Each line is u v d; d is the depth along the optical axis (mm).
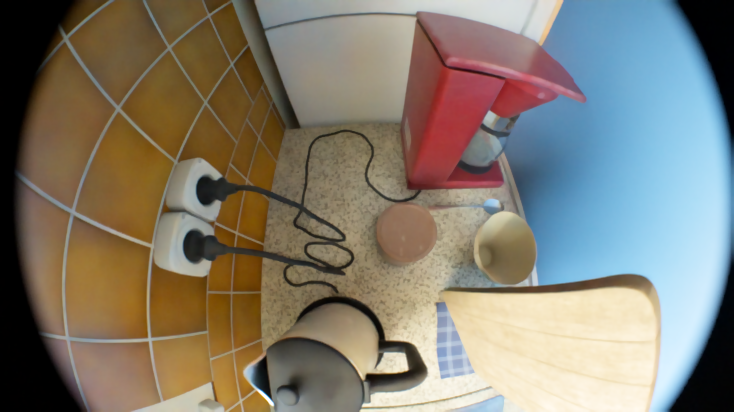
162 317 121
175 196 159
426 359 321
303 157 501
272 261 398
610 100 216
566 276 399
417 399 282
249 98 338
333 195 460
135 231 110
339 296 357
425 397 283
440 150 312
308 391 134
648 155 143
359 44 335
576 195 380
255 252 183
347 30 303
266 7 227
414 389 293
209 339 187
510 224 352
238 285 295
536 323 121
